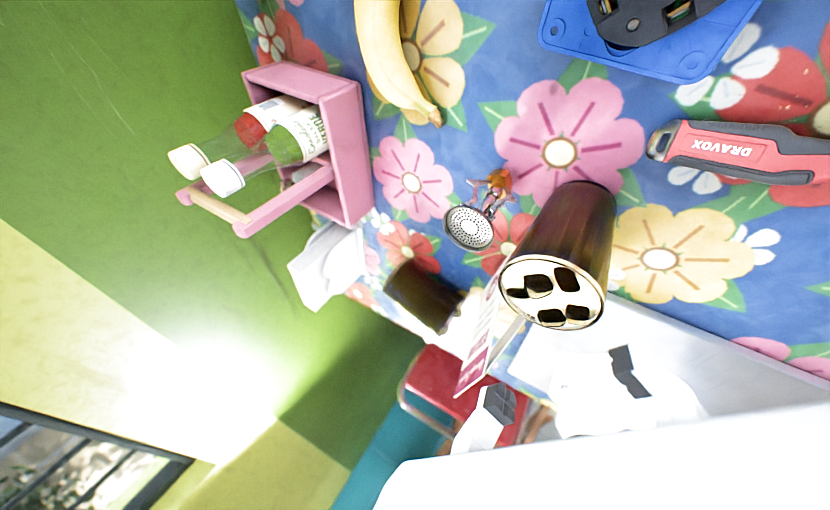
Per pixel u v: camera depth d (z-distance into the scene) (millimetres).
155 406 562
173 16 378
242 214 301
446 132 319
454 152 330
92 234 391
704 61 174
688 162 207
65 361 418
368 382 1528
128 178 400
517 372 552
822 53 166
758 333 286
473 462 138
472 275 454
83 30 321
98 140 362
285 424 987
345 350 1160
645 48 183
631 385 130
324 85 320
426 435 2055
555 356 458
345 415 1427
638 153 242
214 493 809
